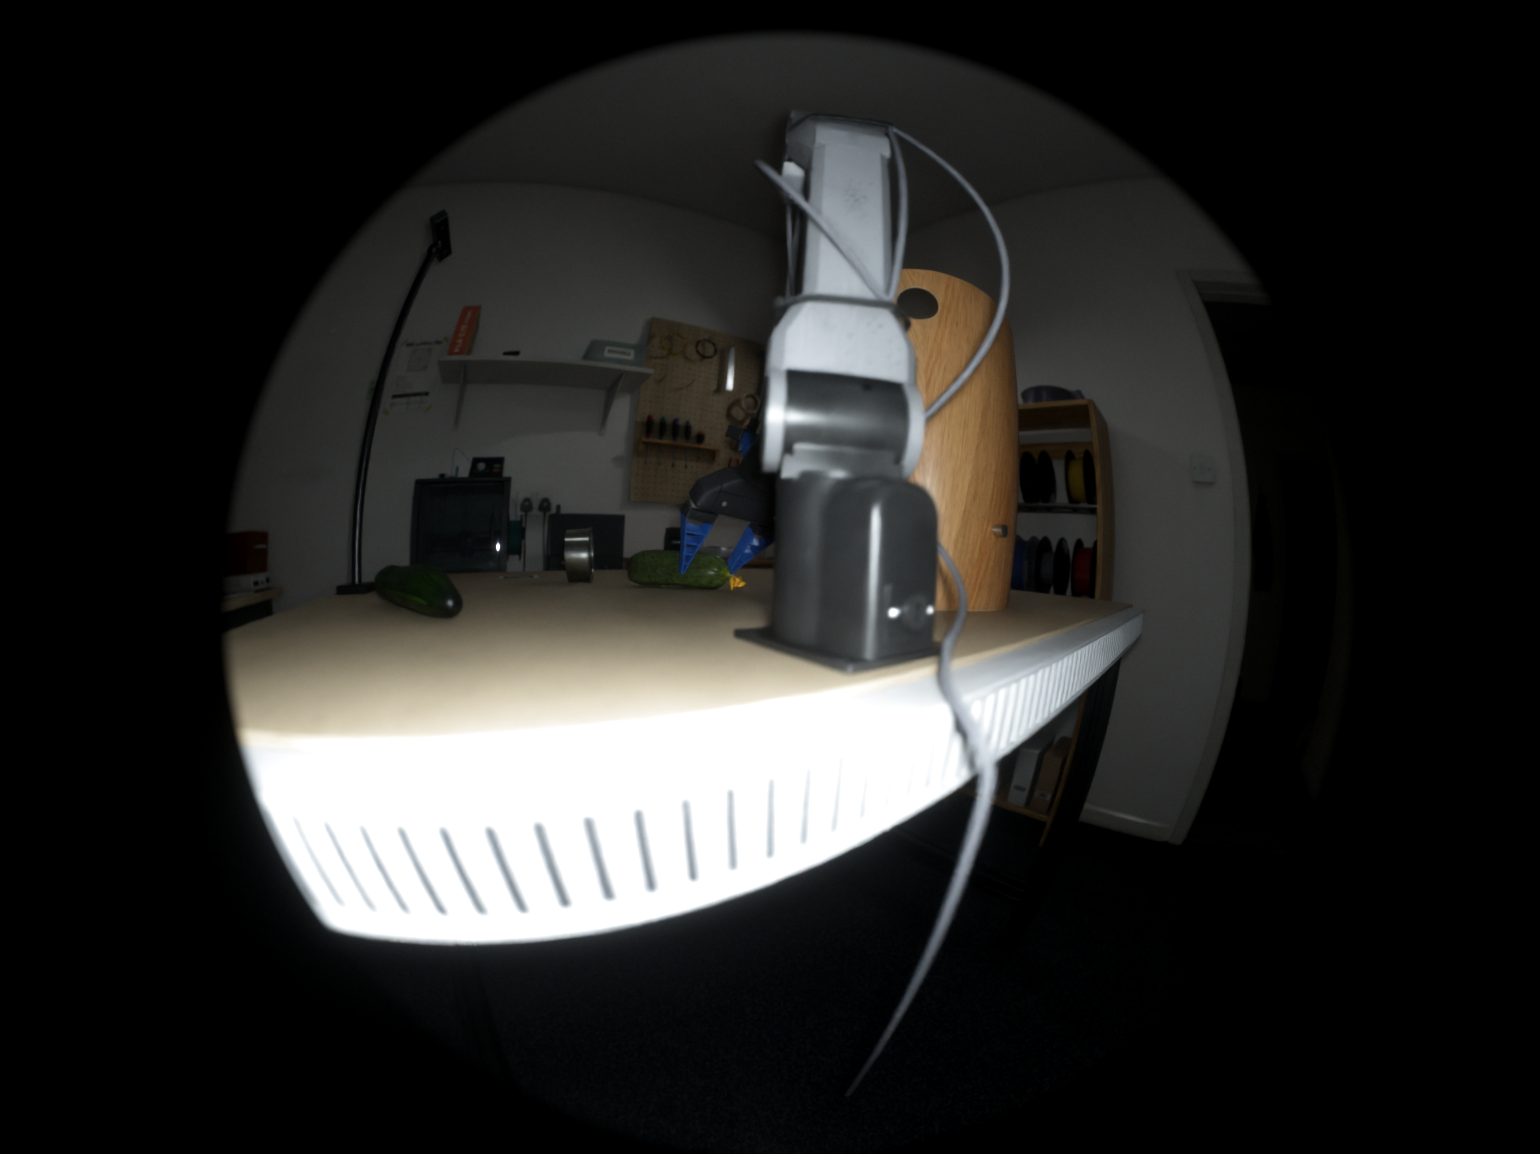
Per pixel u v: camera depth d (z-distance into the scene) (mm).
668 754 107
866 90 605
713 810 100
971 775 176
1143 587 1057
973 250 1355
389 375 848
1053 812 1066
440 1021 235
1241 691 1858
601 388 1415
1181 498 910
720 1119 246
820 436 213
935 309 1594
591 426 1434
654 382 1539
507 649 186
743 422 1810
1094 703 604
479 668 149
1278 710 1433
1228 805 850
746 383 1793
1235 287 455
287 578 656
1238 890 423
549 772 87
